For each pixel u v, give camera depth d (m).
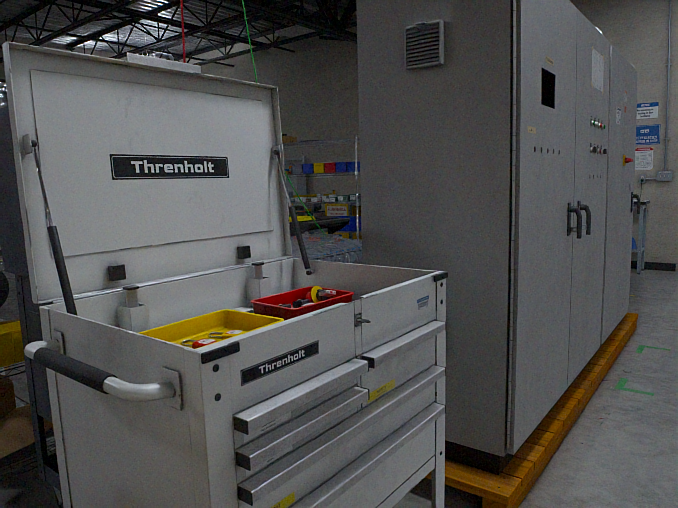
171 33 10.119
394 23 1.942
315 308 1.316
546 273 2.053
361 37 2.037
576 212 2.240
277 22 9.637
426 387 1.245
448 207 1.900
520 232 1.776
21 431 2.082
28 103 1.076
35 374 1.813
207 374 0.754
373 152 2.067
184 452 0.804
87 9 8.485
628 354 3.515
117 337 0.886
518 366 1.847
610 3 6.564
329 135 9.570
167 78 1.345
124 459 0.926
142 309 1.186
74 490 1.080
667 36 6.231
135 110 1.270
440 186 1.909
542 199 1.956
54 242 1.040
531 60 1.775
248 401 0.826
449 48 1.823
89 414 0.989
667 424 2.495
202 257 1.429
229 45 10.814
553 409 2.449
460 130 1.836
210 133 1.451
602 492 1.974
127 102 1.253
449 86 1.841
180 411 0.796
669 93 6.298
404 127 1.970
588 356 2.788
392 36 1.954
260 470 0.862
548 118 1.963
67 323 0.998
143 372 0.848
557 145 2.078
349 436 1.002
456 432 1.989
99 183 1.197
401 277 1.427
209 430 0.763
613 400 2.798
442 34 1.818
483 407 1.908
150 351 0.827
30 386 1.855
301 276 1.652
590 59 2.459
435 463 1.380
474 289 1.876
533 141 1.835
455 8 1.791
